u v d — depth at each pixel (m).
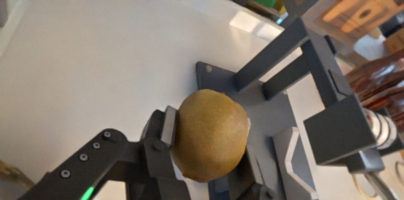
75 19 0.281
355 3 0.580
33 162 0.185
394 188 0.532
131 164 0.093
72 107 0.227
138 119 0.262
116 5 0.332
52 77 0.230
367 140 0.180
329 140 0.209
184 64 0.346
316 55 0.257
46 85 0.223
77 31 0.274
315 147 0.221
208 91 0.141
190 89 0.327
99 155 0.079
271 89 0.383
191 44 0.378
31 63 0.225
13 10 0.211
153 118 0.126
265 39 0.525
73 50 0.259
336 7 0.582
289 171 0.315
